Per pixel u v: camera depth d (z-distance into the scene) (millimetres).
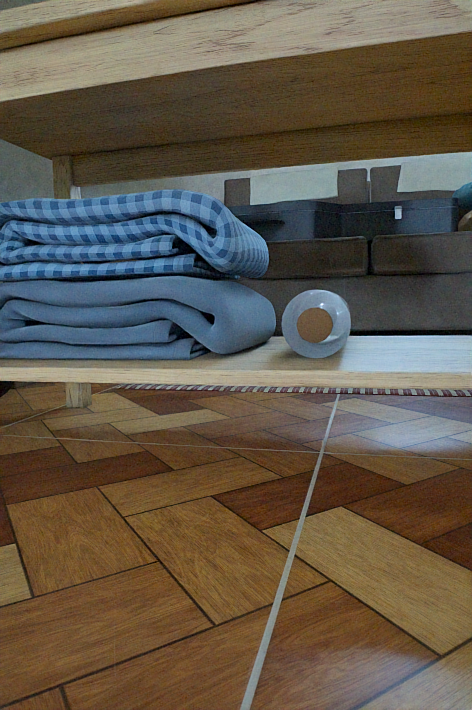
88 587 388
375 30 470
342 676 288
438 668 292
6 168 3150
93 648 318
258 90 717
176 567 415
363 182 2403
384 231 1973
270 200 2510
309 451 722
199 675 293
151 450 747
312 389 1175
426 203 1923
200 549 445
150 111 786
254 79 680
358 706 266
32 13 524
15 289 682
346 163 2628
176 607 360
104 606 363
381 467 645
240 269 688
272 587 383
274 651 312
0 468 678
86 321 669
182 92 717
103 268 641
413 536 457
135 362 617
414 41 467
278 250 1918
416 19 460
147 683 287
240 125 863
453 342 763
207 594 376
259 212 1961
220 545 451
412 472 623
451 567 402
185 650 315
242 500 552
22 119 799
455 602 355
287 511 520
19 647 319
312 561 419
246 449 740
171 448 755
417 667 293
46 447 774
